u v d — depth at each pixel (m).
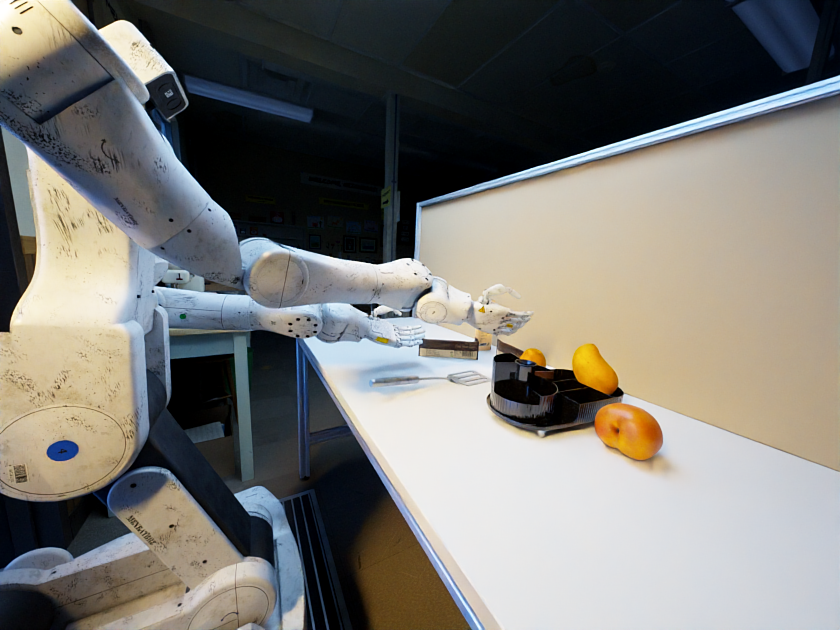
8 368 0.367
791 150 0.494
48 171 0.370
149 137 0.289
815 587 0.290
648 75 2.625
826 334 0.473
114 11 1.683
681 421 0.605
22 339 0.368
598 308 0.778
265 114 3.495
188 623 0.514
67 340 0.387
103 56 0.247
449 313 0.658
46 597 0.548
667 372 0.655
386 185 2.899
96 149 0.264
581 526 0.347
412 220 6.114
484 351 1.037
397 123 2.806
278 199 4.917
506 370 0.568
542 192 0.908
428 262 1.492
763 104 0.508
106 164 0.271
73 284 0.407
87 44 0.239
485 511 0.362
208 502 0.546
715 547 0.328
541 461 0.460
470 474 0.424
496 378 0.567
